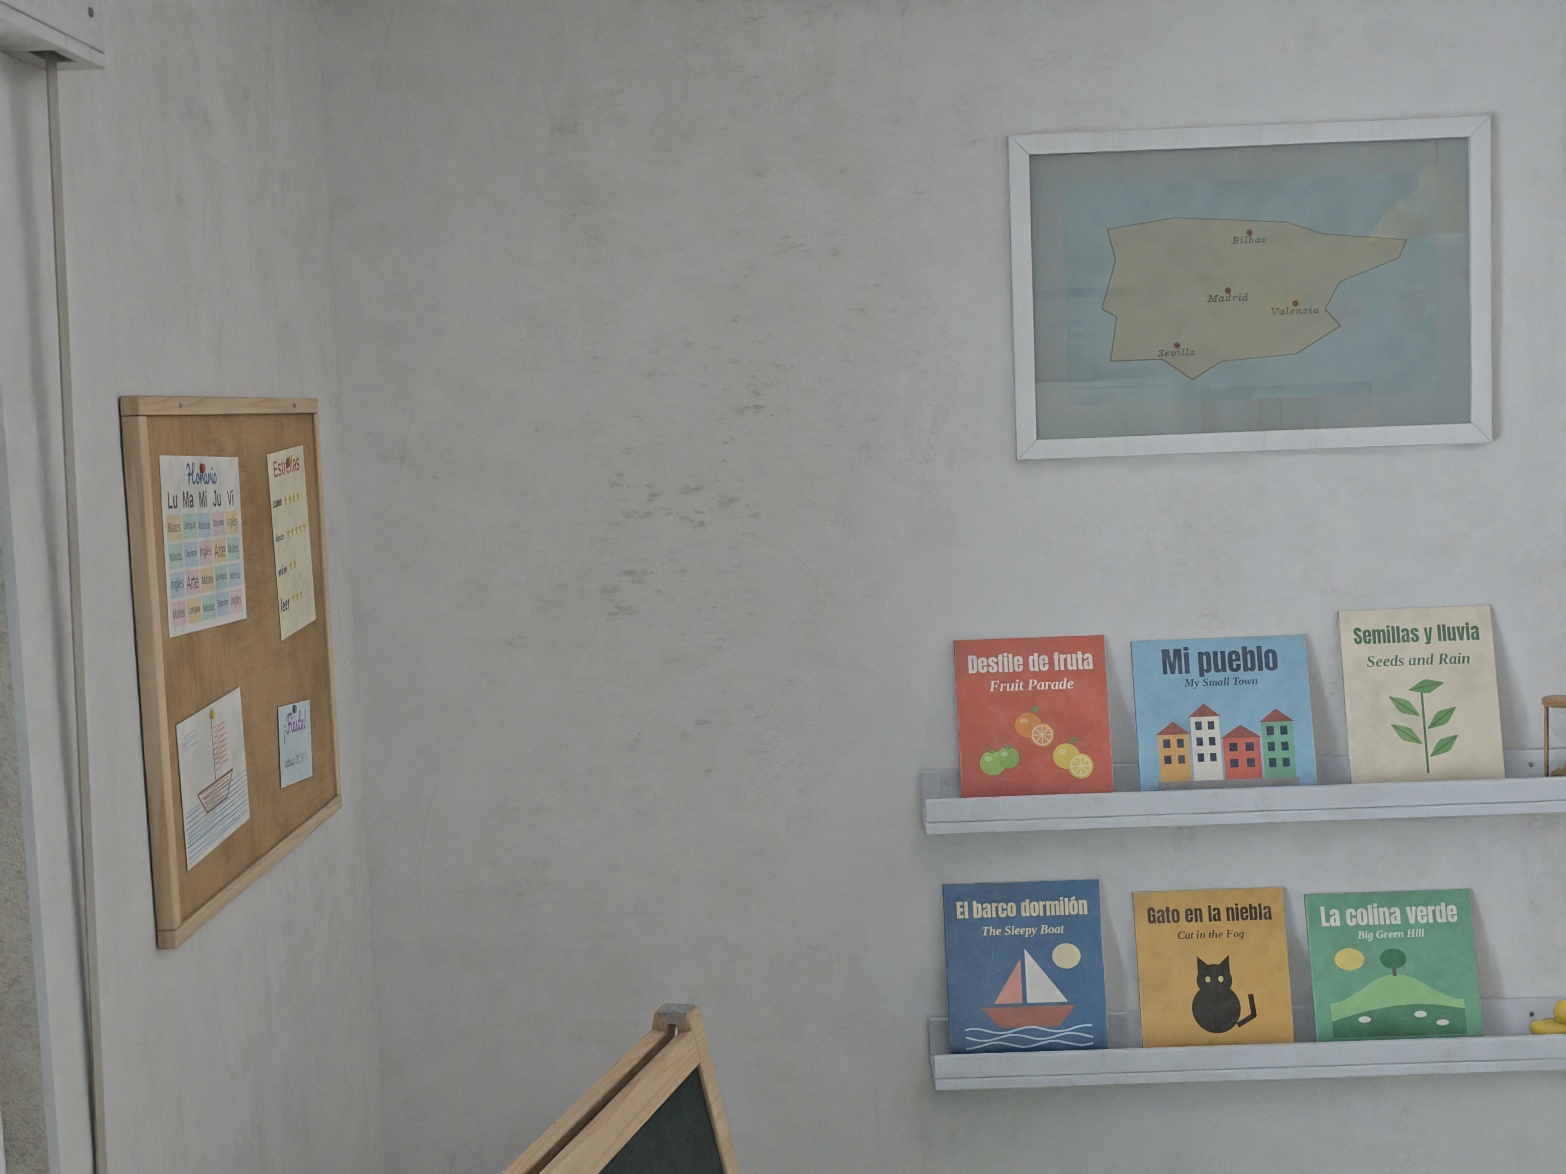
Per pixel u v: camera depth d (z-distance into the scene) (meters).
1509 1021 2.542
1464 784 2.422
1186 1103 2.572
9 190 1.481
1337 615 2.510
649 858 2.550
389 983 2.570
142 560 1.706
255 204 2.146
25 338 1.501
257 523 2.053
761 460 2.500
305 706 2.213
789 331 2.484
